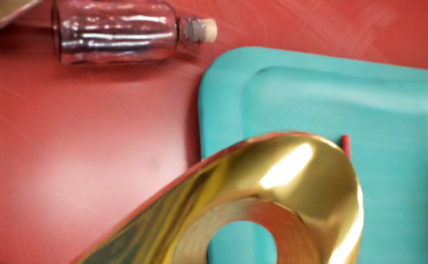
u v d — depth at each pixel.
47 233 0.274
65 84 0.308
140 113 0.319
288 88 0.357
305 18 0.398
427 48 0.436
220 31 0.364
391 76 0.381
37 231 0.273
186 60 0.345
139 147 0.311
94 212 0.287
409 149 0.383
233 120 0.318
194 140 0.326
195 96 0.338
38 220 0.275
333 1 0.416
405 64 0.420
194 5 0.365
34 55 0.308
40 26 0.316
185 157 0.319
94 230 0.283
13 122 0.289
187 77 0.341
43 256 0.269
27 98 0.297
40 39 0.313
